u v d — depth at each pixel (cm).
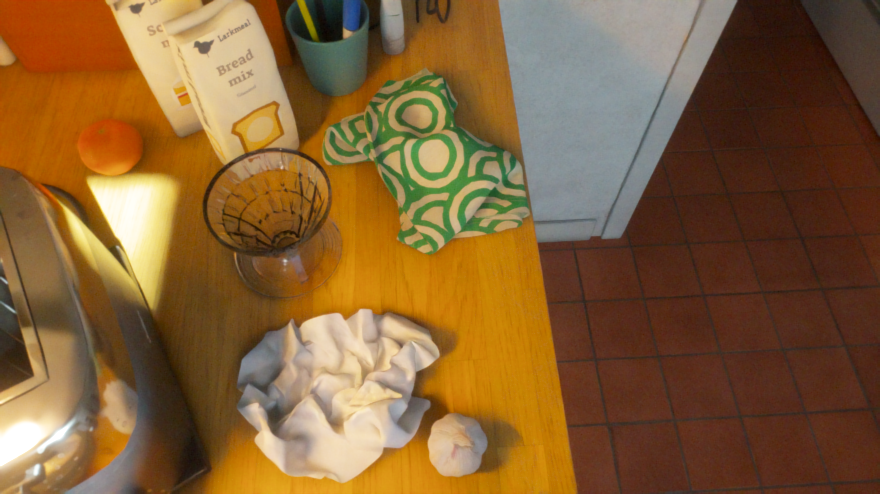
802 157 185.6
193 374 58.8
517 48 112.4
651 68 118.6
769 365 152.8
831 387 150.1
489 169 66.9
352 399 54.7
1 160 71.6
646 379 151.0
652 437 144.0
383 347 59.2
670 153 186.3
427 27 83.1
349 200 68.9
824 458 141.7
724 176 182.0
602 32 110.4
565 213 160.8
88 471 40.8
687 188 179.8
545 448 55.4
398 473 54.3
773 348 155.1
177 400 53.2
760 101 197.0
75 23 72.4
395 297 62.9
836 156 185.9
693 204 177.0
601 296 162.3
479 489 53.6
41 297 42.1
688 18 108.8
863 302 161.5
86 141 66.6
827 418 146.3
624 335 156.8
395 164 69.1
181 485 51.7
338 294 63.0
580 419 146.1
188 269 64.5
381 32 78.3
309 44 68.6
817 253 168.9
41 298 42.1
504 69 79.1
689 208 176.3
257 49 58.4
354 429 52.7
